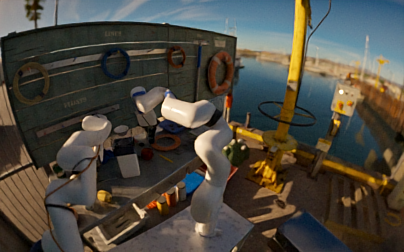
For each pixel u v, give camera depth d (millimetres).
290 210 1634
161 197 1335
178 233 748
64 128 909
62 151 402
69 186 370
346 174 1883
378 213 1118
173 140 1410
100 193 740
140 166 1074
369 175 1605
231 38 2247
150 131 923
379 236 835
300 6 1229
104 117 727
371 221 1053
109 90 1132
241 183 2100
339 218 1373
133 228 1065
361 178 1708
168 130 1519
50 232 272
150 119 849
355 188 1612
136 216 1311
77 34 787
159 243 680
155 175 1008
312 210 1580
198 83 1906
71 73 852
